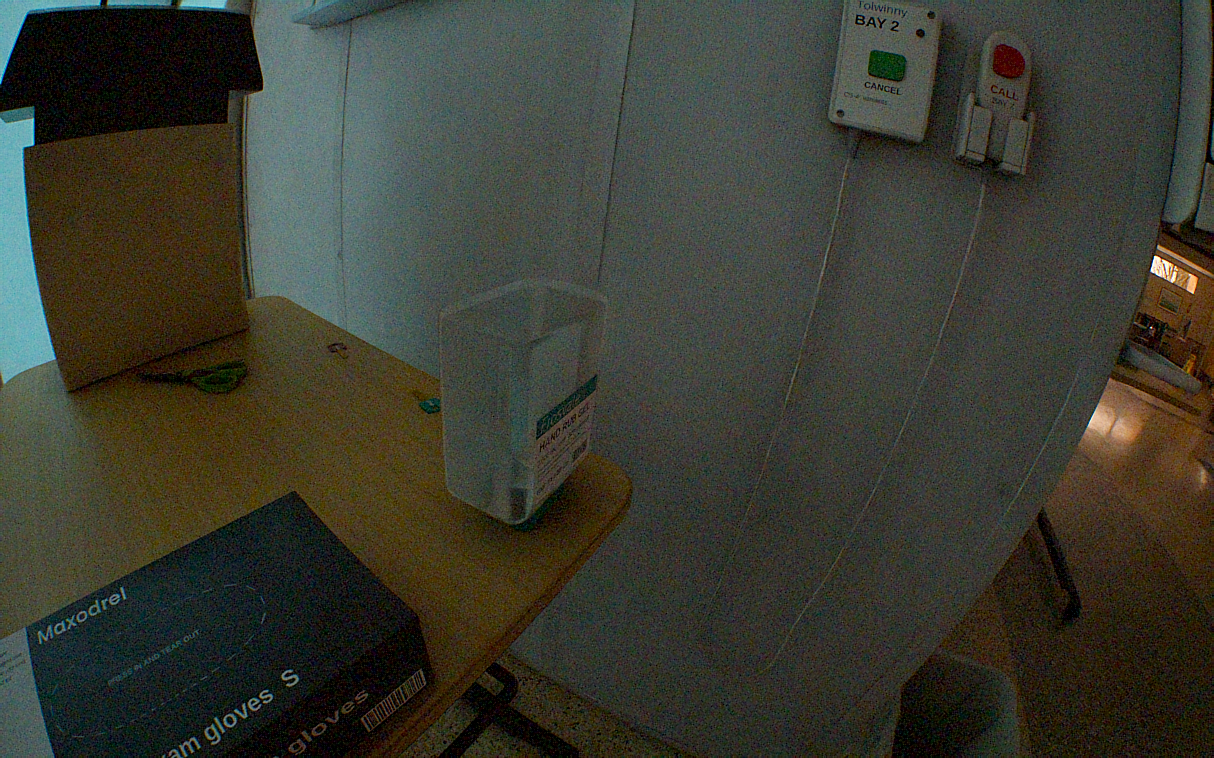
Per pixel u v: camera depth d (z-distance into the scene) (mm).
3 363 509
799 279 440
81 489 235
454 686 216
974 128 288
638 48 442
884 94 328
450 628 248
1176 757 385
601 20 449
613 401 594
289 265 962
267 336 563
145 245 395
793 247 434
